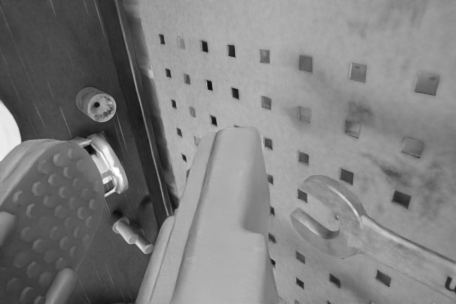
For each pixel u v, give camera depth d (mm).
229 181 51
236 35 255
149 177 555
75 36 430
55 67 425
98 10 438
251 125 285
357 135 255
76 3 418
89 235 83
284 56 226
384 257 168
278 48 228
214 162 54
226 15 254
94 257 561
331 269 279
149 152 507
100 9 435
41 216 68
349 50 188
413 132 178
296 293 338
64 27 418
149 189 581
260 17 229
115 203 555
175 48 330
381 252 168
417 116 173
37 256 67
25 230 63
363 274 251
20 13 383
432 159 176
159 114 558
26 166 66
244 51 255
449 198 177
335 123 216
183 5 292
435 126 168
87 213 82
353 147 212
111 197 546
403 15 159
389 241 162
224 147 56
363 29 177
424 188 186
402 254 159
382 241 165
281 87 240
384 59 174
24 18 387
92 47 449
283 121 253
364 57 183
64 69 434
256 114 274
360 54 184
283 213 300
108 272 592
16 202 62
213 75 299
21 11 383
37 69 412
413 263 156
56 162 72
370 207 221
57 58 424
